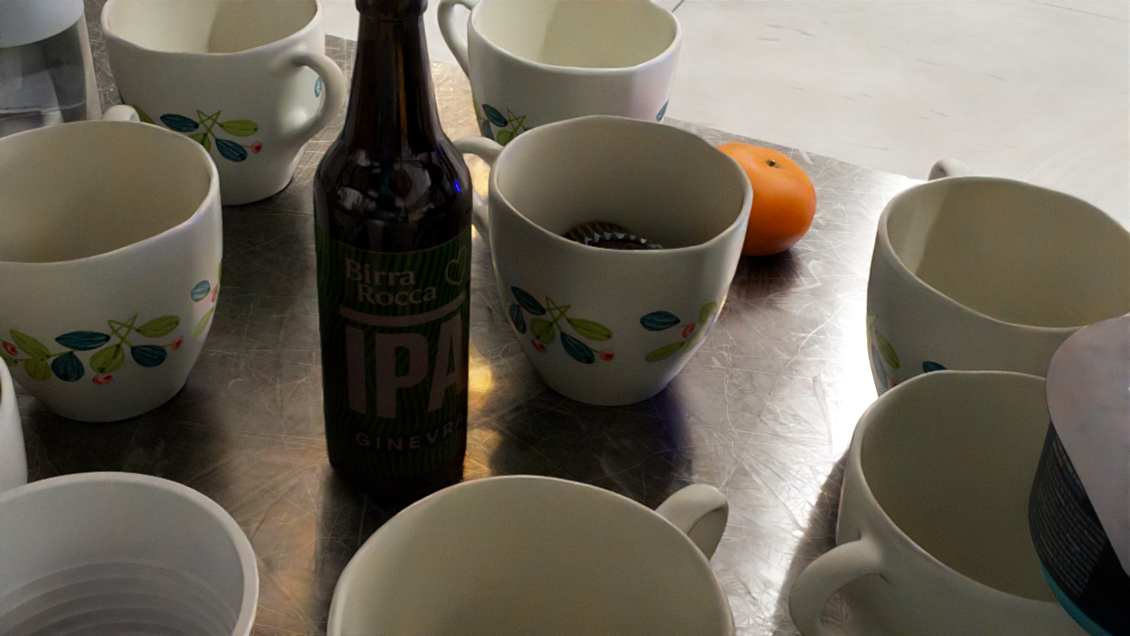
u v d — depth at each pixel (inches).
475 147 22.60
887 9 62.29
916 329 20.03
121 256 19.15
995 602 14.67
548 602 16.79
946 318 19.50
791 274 26.68
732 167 22.30
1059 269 22.59
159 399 22.02
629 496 21.21
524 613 16.88
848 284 26.50
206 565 14.27
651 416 22.85
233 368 23.27
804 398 23.48
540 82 25.17
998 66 57.79
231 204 27.52
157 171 22.64
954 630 15.21
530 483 15.76
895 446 18.24
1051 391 13.68
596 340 21.13
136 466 21.13
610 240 22.36
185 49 28.48
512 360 23.90
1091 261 22.03
